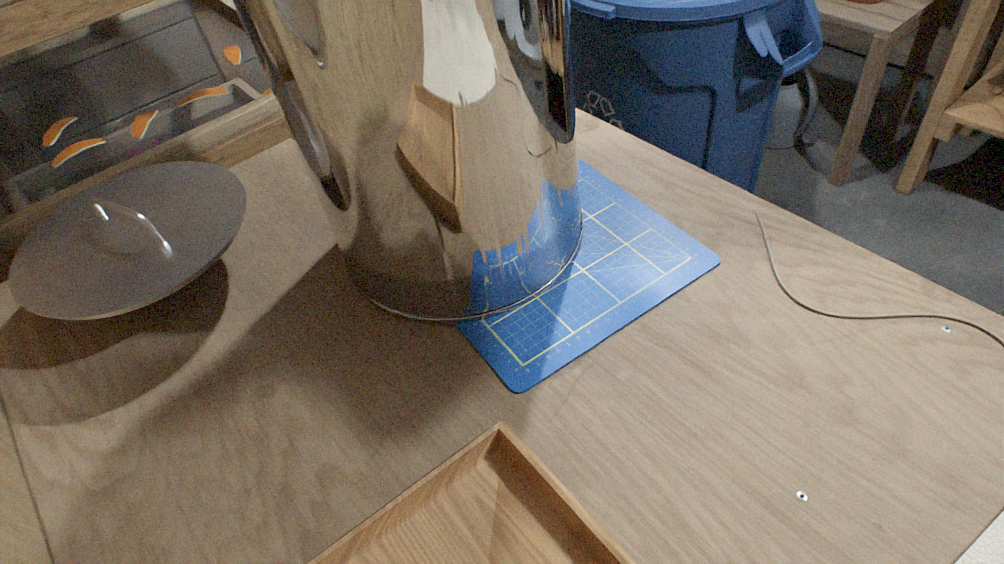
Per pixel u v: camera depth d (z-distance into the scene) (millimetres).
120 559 429
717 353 490
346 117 399
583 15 1400
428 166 421
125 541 437
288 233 645
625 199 620
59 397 531
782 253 553
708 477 423
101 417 512
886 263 533
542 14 397
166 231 564
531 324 526
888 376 460
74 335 578
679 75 1377
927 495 400
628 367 490
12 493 447
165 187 611
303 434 480
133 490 463
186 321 575
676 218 598
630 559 370
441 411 481
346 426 481
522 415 471
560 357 500
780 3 1314
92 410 518
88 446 494
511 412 474
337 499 441
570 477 434
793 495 409
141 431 498
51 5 613
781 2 1296
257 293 590
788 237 565
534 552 394
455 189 438
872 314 499
